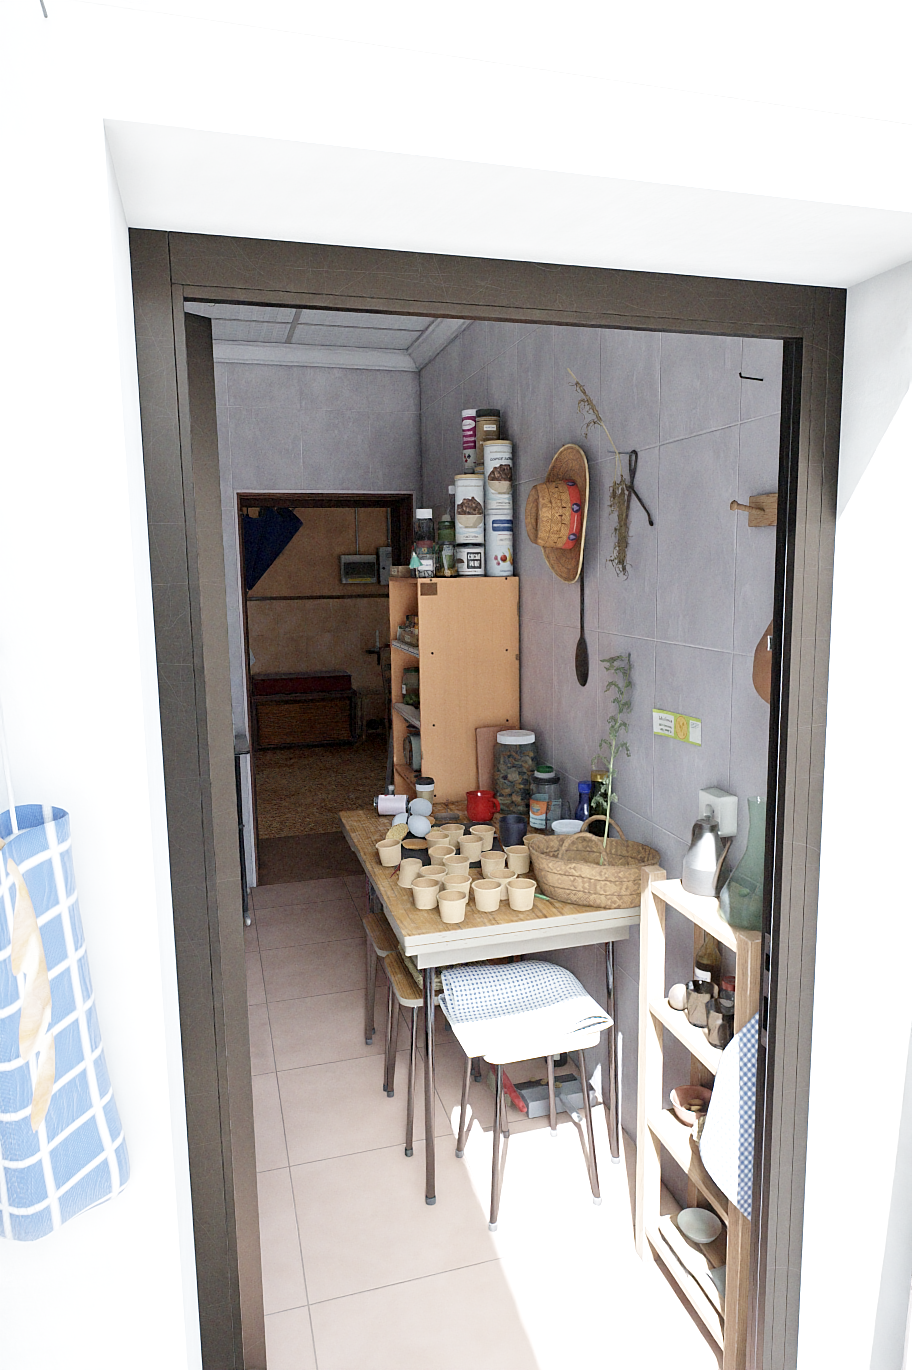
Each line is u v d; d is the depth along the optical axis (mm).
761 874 1771
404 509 4457
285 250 984
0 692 747
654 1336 1804
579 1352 1770
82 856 783
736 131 863
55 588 748
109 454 746
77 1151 769
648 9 822
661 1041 1923
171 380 969
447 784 3069
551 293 1075
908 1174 1167
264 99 742
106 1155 793
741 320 1150
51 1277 827
